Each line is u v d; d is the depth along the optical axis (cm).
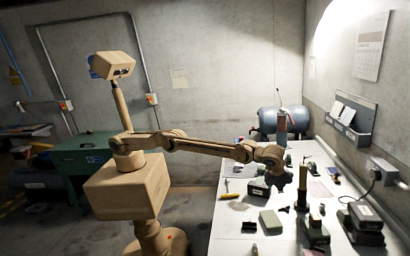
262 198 109.4
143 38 201.3
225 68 203.4
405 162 77.8
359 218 76.0
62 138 259.9
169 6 187.5
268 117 180.1
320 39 149.4
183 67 207.7
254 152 75.5
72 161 201.3
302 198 96.4
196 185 264.7
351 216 81.4
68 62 219.4
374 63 90.8
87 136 229.2
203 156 246.7
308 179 121.0
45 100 241.0
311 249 77.3
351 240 79.1
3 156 436.8
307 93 188.6
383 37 83.9
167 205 236.9
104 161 196.8
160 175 129.2
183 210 226.4
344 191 108.2
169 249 153.5
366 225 74.9
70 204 252.3
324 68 146.2
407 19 71.9
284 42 188.4
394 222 82.5
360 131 105.8
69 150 196.0
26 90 233.8
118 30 200.8
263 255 78.9
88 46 210.3
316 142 165.7
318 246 78.4
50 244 200.1
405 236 77.1
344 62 117.5
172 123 234.0
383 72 86.0
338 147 133.4
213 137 235.1
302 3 175.1
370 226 74.8
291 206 101.8
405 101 75.5
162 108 228.1
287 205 100.9
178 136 85.1
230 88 210.7
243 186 120.8
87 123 246.9
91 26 202.2
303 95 201.5
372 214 76.9
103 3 192.8
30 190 263.6
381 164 86.5
